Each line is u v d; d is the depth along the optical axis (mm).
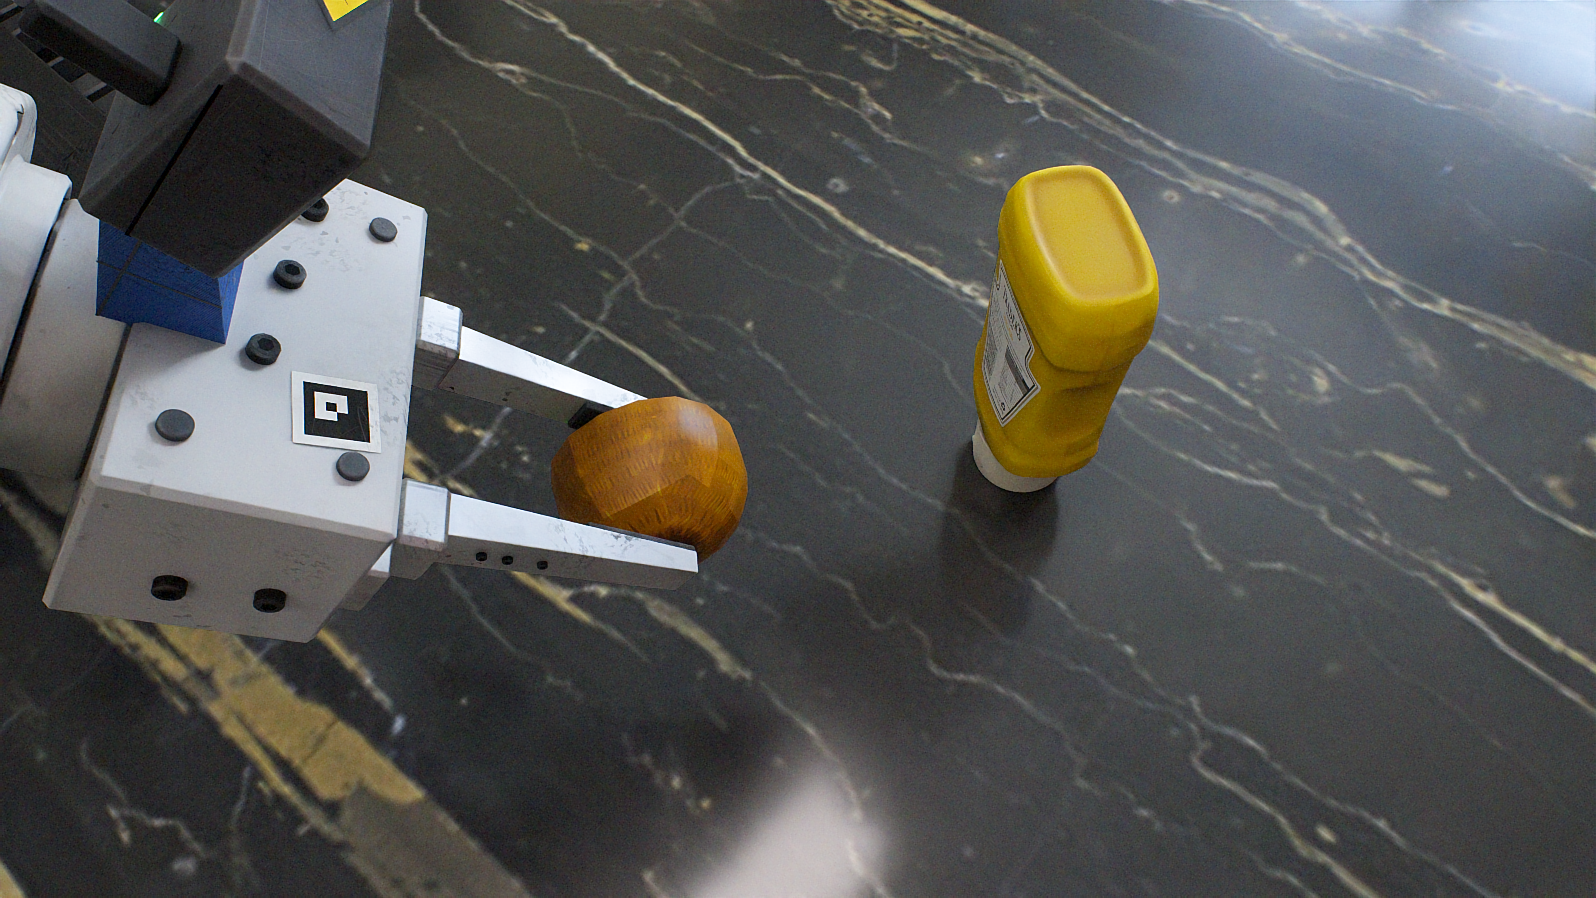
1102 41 610
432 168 572
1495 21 609
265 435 195
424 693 418
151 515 183
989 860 380
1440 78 586
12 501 471
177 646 432
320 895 380
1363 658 414
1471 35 603
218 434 190
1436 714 402
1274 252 524
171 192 157
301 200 161
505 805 395
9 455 194
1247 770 393
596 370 499
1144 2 627
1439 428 468
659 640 427
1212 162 557
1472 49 597
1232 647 418
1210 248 526
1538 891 369
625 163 570
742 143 575
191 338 196
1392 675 411
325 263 224
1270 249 525
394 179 569
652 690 416
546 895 378
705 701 413
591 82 605
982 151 567
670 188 559
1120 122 575
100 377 190
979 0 633
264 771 404
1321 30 609
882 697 412
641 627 430
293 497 193
